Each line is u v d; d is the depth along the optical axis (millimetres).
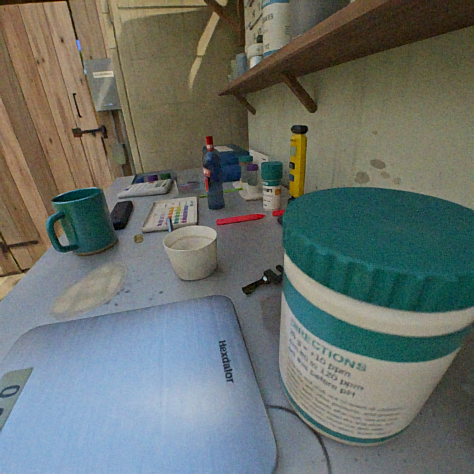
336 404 129
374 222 115
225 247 393
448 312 89
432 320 89
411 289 81
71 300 294
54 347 209
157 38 802
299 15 299
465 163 223
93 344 212
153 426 150
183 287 308
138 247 411
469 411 157
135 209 586
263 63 400
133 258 379
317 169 504
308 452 147
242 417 153
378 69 303
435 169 255
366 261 86
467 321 92
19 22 1271
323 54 303
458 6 153
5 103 1431
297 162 383
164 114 920
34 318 268
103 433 147
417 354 97
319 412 141
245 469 128
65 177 1720
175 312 244
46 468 129
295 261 118
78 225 366
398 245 95
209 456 135
